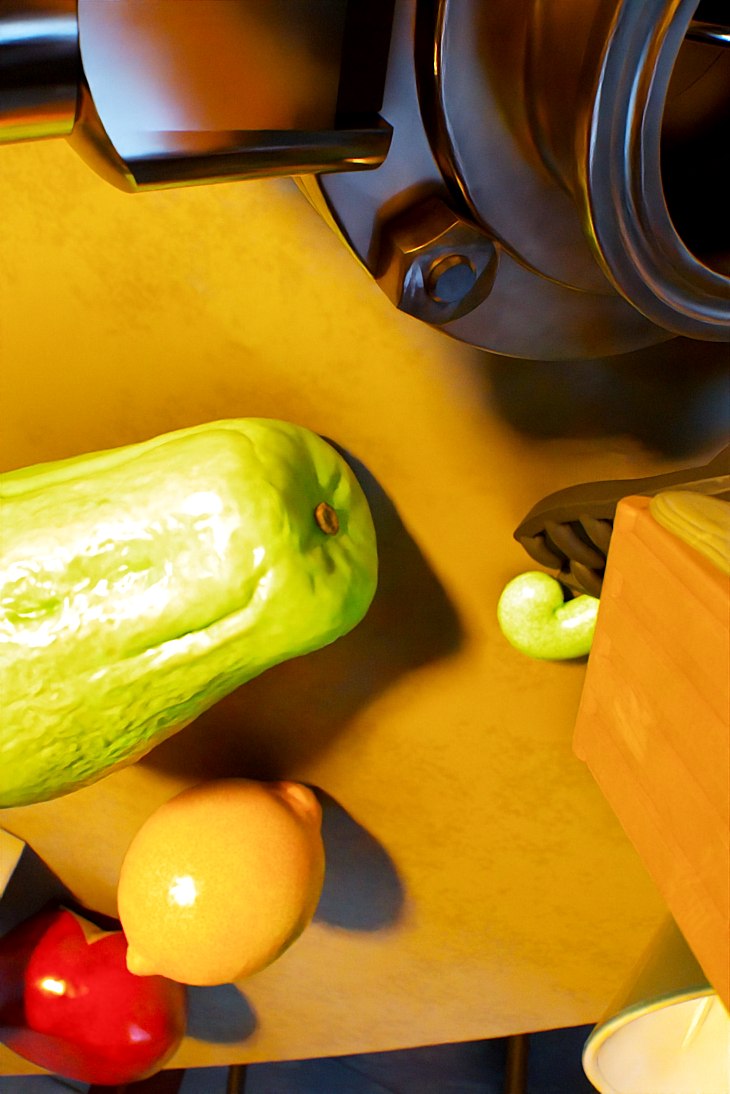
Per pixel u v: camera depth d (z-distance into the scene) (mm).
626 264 93
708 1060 239
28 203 194
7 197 194
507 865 326
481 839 318
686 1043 237
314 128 86
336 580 195
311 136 87
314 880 290
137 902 275
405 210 105
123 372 220
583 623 227
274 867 278
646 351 188
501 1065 2450
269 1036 501
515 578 230
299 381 211
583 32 84
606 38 74
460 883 341
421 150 101
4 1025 396
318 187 99
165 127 81
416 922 369
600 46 74
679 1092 235
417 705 277
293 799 302
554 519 196
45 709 195
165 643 193
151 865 276
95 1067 408
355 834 333
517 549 230
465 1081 2595
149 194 188
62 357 220
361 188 101
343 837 336
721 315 105
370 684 275
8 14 68
